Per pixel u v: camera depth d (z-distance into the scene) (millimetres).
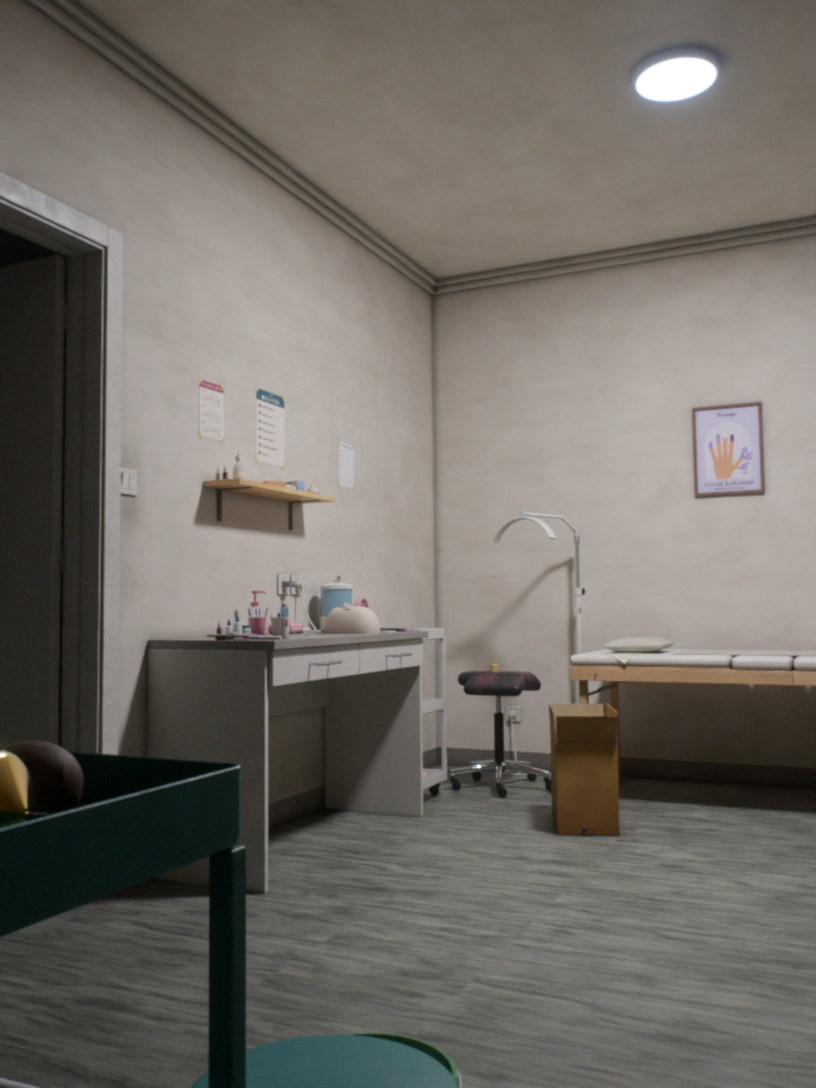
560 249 5059
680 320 4951
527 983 2245
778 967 2328
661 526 4932
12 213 2812
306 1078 1061
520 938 2550
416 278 5320
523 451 5273
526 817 4013
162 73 3331
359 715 4191
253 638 3125
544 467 5217
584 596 5082
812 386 4664
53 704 3042
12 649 3116
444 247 5015
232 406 3720
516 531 5264
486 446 5367
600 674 4221
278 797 3907
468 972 2316
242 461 3767
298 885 3059
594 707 4087
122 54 3194
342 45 3207
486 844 3563
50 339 3116
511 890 2982
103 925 2689
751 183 4289
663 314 4990
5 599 3144
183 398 3448
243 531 3755
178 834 542
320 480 4314
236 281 3777
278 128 3756
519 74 3392
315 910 2804
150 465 3272
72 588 3058
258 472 3866
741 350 4814
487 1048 1916
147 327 3285
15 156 2786
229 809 586
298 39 3171
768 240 4778
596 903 2843
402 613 5038
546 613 5165
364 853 3450
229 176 3761
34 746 588
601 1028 2002
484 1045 1929
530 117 3691
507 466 5308
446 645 5401
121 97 3210
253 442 3841
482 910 2788
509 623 5251
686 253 4943
